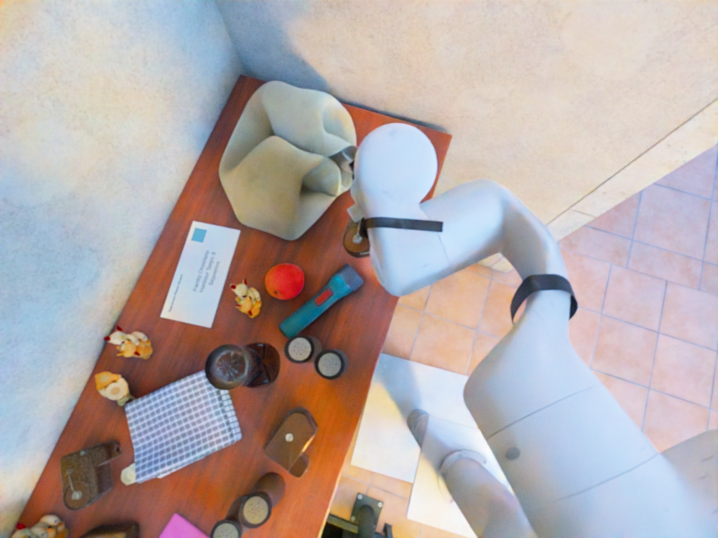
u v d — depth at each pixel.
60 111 0.474
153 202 0.694
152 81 0.600
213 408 0.594
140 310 0.702
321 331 0.687
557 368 0.202
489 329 1.473
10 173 0.441
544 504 0.182
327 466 0.633
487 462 0.727
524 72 0.601
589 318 1.476
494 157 0.835
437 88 0.696
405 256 0.287
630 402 1.399
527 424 0.194
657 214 1.572
